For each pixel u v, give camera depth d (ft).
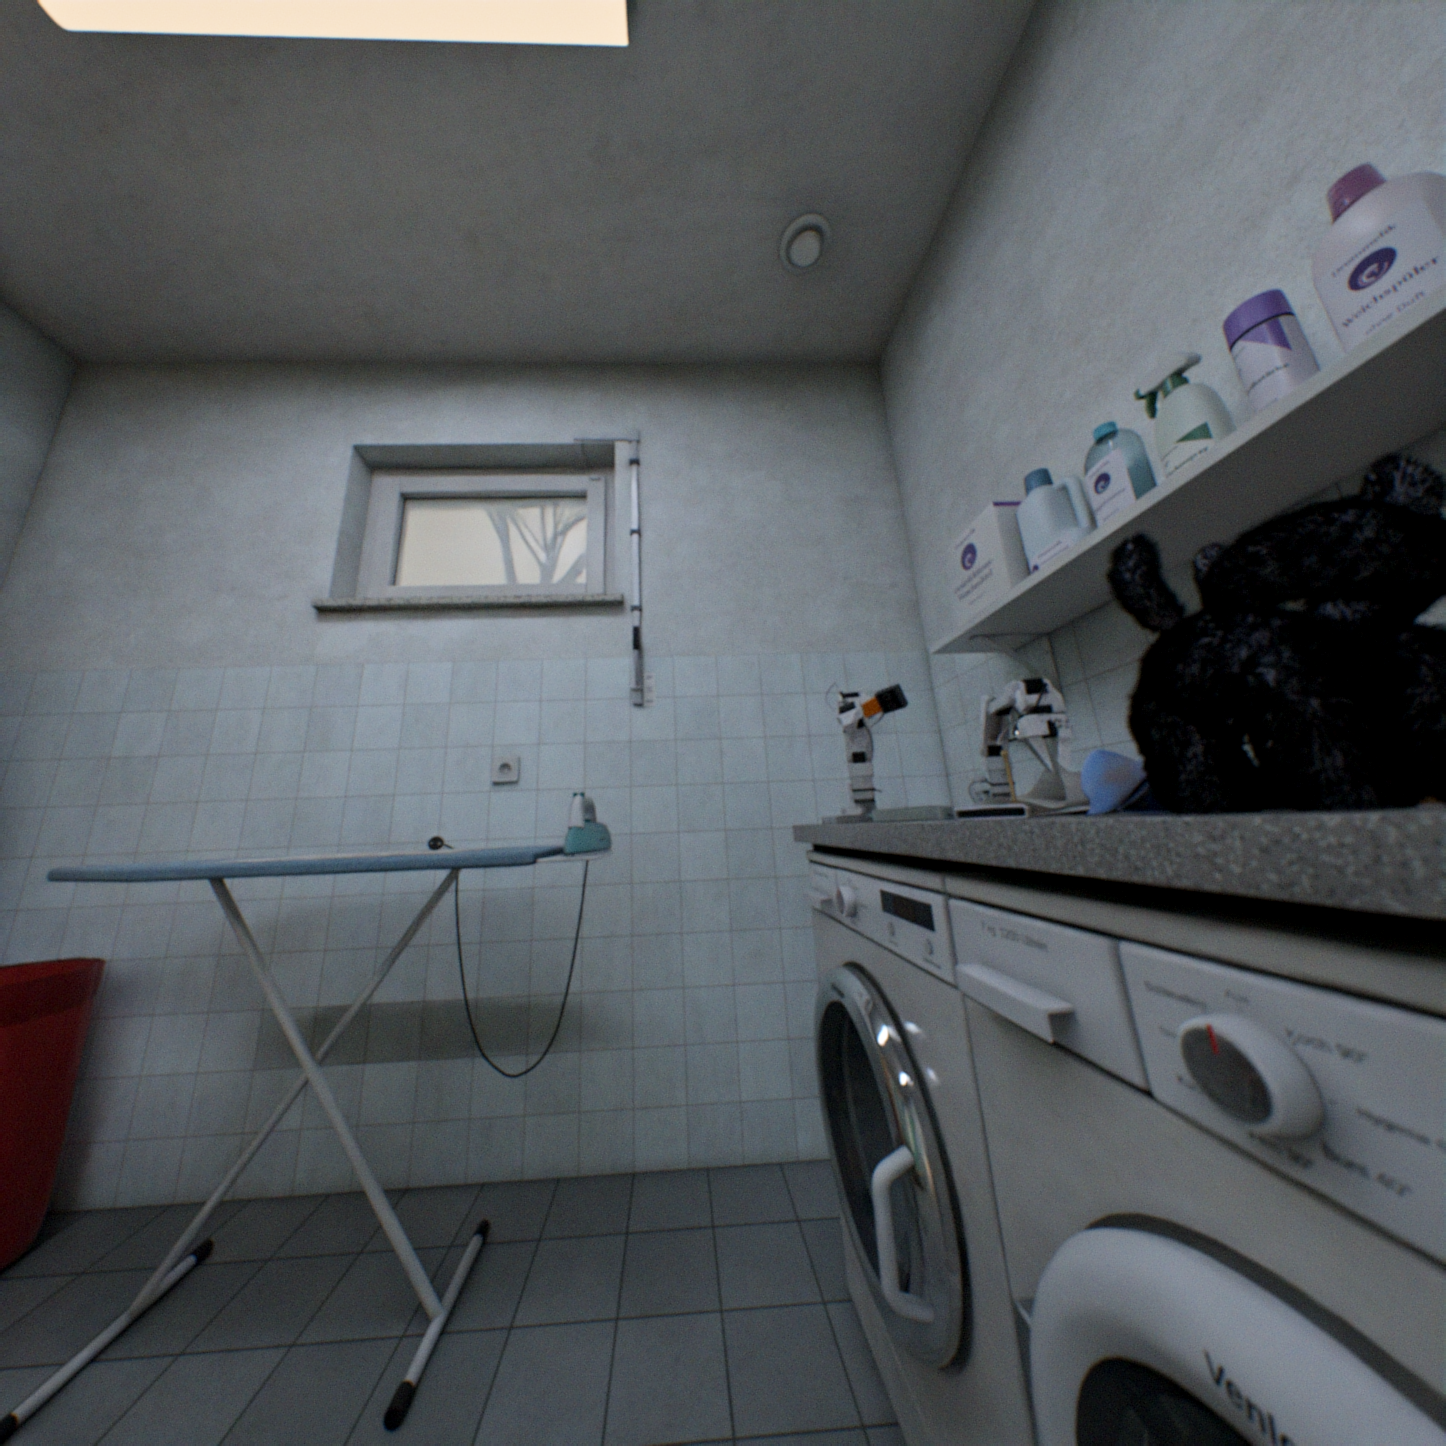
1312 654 0.880
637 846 4.966
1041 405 3.798
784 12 3.743
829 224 5.081
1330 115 2.130
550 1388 2.649
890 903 2.264
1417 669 0.942
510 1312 3.077
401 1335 2.961
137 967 4.548
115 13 3.468
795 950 4.772
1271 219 2.345
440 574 6.188
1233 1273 0.871
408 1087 4.383
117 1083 4.318
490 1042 4.491
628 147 4.451
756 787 5.155
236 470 5.897
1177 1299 0.872
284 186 4.624
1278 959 0.814
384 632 5.446
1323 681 0.855
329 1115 3.218
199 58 3.853
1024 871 1.826
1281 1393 0.718
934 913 1.884
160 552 5.597
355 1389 2.680
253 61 3.878
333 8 3.481
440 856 3.189
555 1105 4.386
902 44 3.920
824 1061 3.029
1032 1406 1.303
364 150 4.404
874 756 5.280
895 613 5.714
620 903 4.826
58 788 4.919
